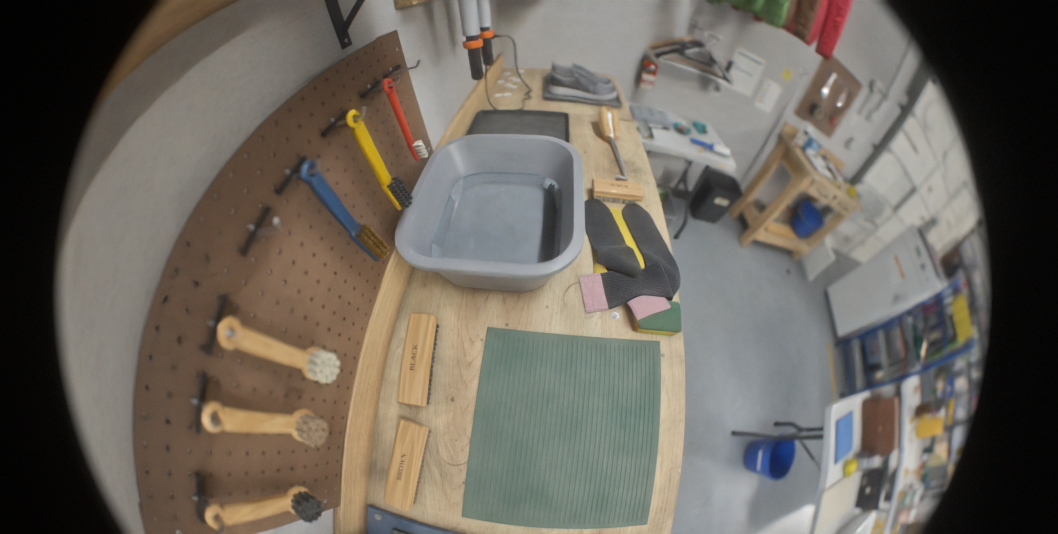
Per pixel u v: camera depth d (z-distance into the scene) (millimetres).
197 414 89
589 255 557
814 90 568
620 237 566
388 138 373
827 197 851
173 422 62
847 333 1094
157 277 70
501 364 463
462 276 462
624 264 512
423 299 525
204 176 104
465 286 525
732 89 896
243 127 130
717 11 520
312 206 247
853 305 1039
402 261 509
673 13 635
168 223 75
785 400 1115
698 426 1140
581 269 543
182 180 80
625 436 400
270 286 199
